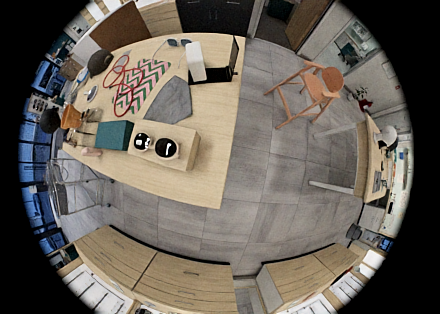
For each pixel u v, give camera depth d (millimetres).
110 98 358
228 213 1218
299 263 932
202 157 346
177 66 362
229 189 1231
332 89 571
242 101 1276
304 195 1224
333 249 924
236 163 1244
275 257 1178
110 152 347
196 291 608
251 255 1186
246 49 1322
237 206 1222
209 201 340
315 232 1191
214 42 369
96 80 367
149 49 371
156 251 1064
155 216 1213
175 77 358
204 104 354
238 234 1205
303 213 1211
